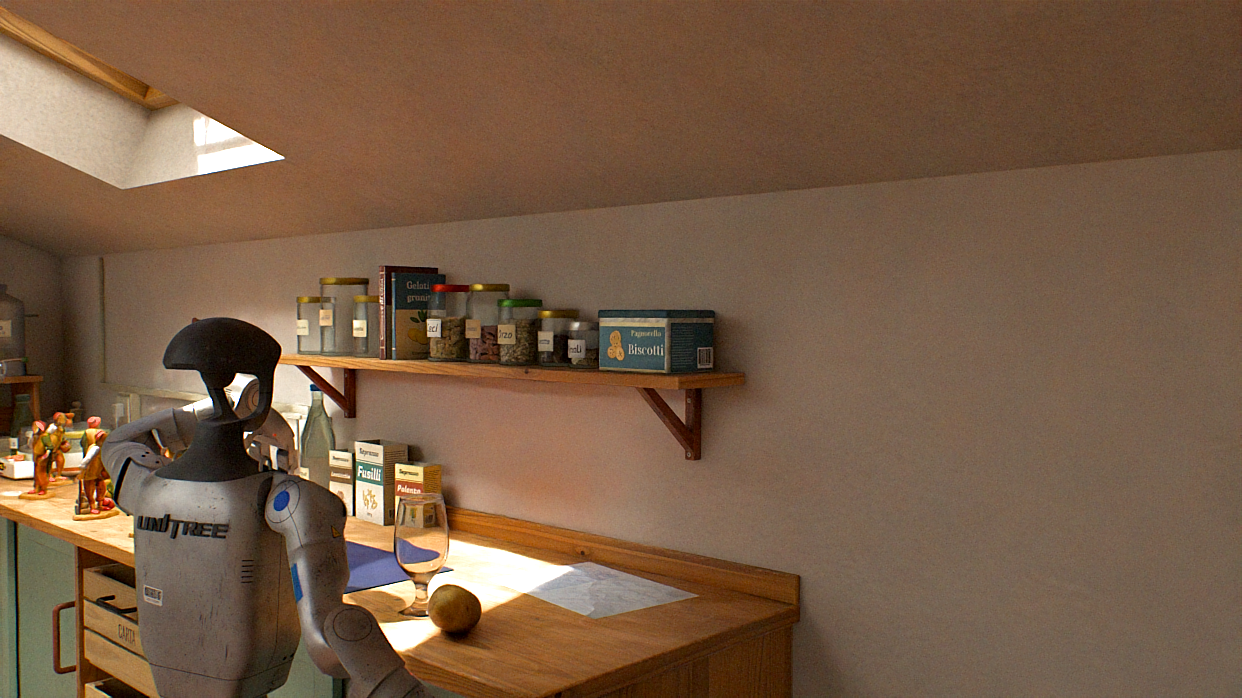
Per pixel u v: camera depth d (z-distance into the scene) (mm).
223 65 1730
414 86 1625
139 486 1386
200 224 2770
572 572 1846
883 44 1204
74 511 2407
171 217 2775
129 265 3329
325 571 1226
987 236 1435
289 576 1351
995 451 1435
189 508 1310
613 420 1919
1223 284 1243
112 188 2643
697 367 1685
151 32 1675
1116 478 1329
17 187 2879
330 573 1227
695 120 1501
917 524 1516
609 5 1268
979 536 1453
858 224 1569
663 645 1440
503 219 2111
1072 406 1364
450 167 1919
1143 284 1302
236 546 1288
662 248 1830
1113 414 1330
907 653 1531
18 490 2690
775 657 1625
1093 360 1345
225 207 2552
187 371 3073
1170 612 1290
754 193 1694
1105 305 1333
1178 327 1277
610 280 1915
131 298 3325
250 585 1294
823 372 1616
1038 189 1387
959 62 1201
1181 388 1276
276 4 1479
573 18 1317
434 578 1803
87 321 3570
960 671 1477
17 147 2500
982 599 1452
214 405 1417
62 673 2281
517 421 2097
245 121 1954
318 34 1536
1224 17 1018
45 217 3151
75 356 3650
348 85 1683
